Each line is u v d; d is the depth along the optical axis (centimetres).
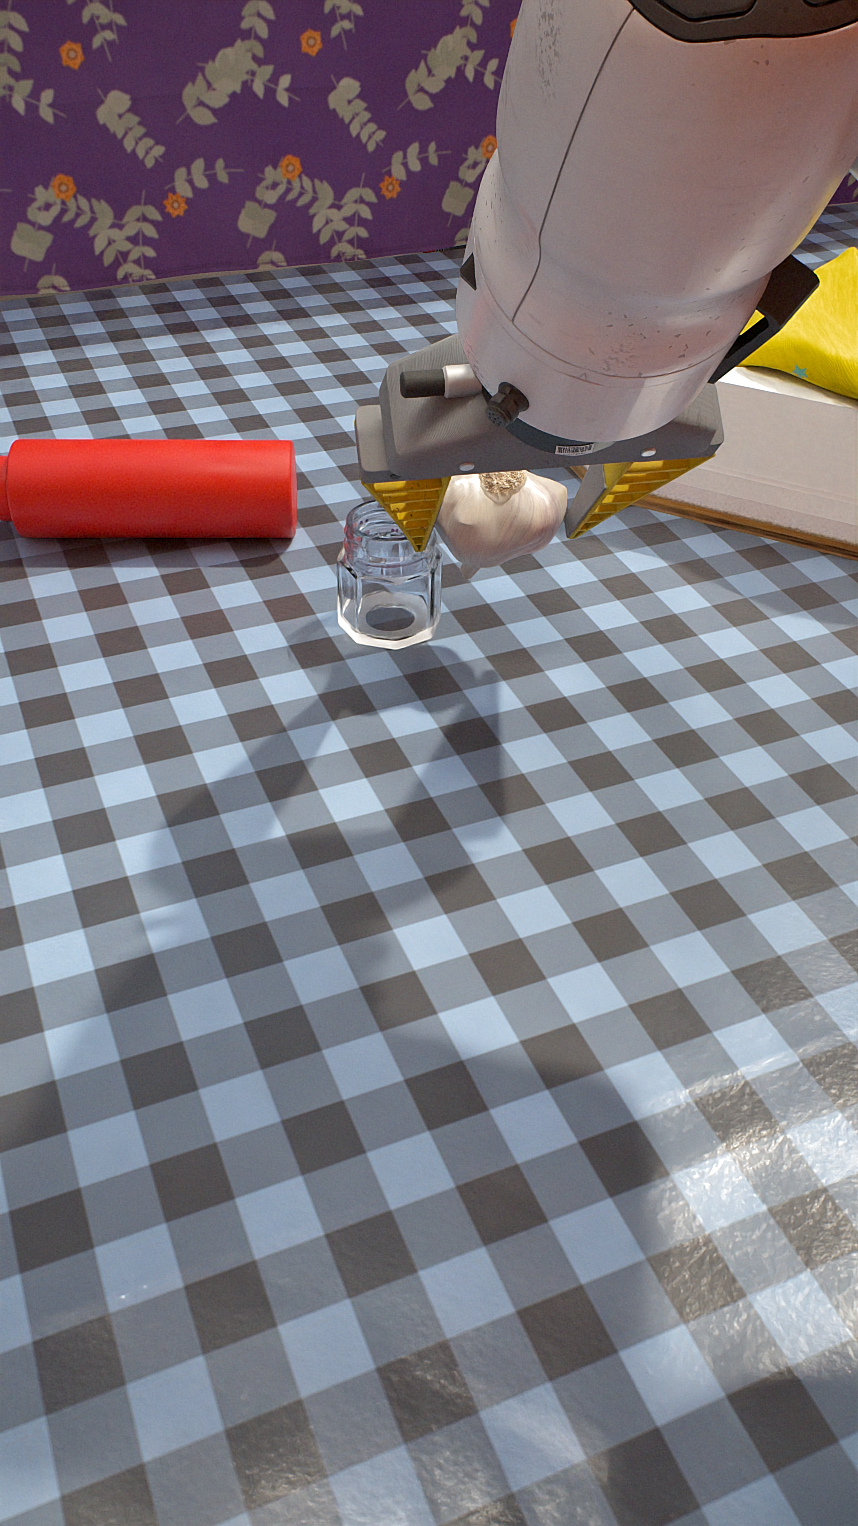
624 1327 38.4
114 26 94.9
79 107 97.0
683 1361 37.7
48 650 65.1
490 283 35.8
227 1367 37.3
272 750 59.3
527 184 30.7
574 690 63.5
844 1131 44.0
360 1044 46.4
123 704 61.8
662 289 31.4
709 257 30.0
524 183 30.8
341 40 101.0
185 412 87.4
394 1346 37.8
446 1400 36.7
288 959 49.4
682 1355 37.8
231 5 96.8
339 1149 43.0
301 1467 35.2
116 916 51.0
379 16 101.1
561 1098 44.7
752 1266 40.1
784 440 71.8
